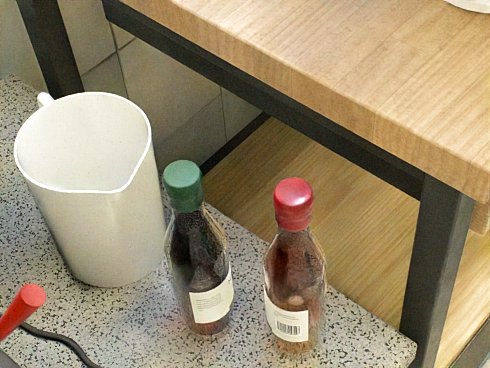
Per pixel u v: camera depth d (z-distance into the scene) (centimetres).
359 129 68.7
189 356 81.8
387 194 145.7
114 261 83.1
